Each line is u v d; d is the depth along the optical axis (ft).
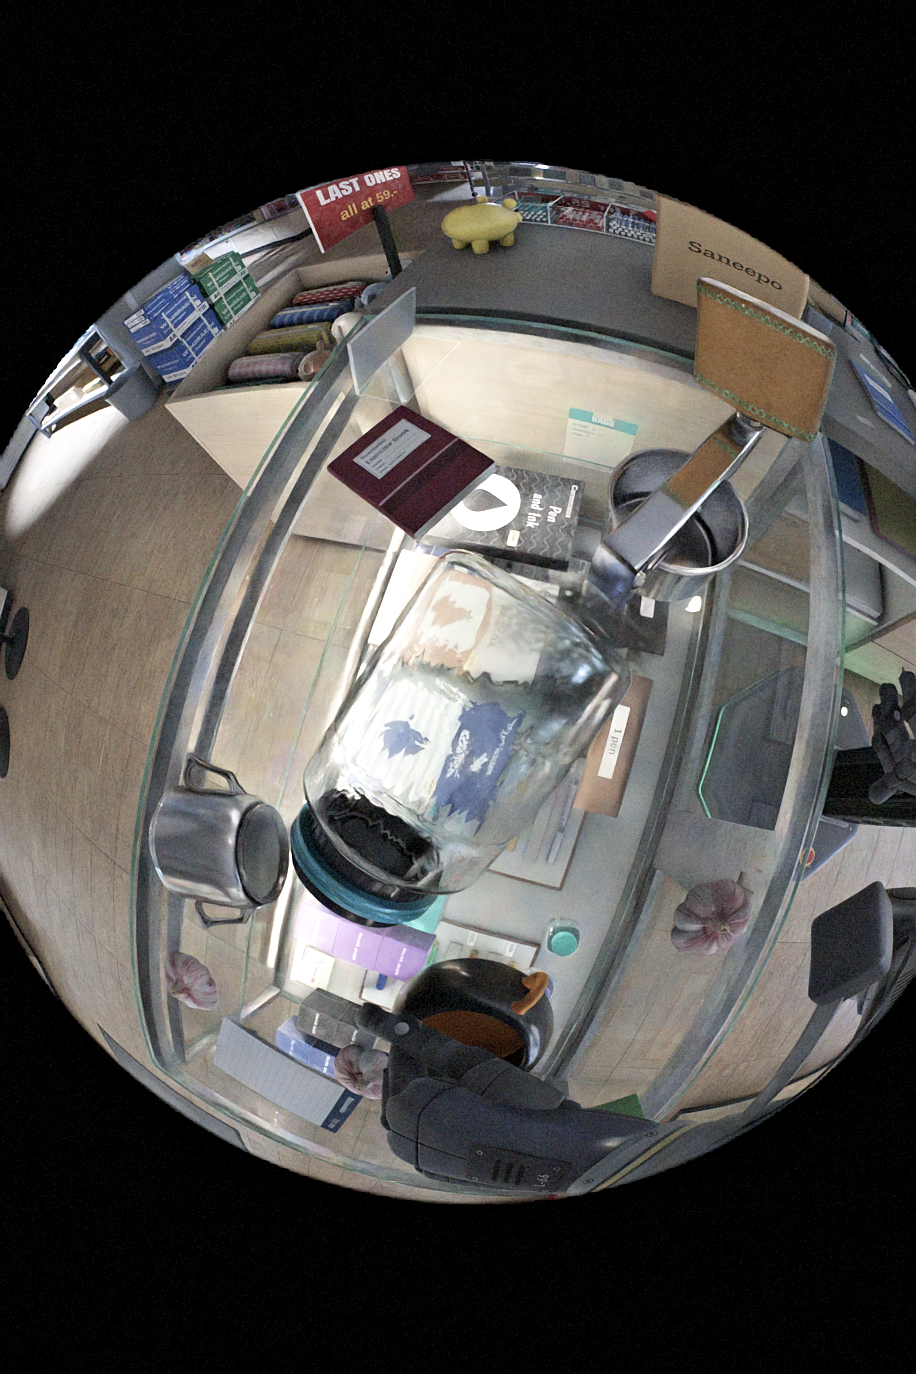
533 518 1.902
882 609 2.573
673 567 0.903
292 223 5.758
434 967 0.941
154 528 4.913
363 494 1.202
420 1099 0.382
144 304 2.969
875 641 2.758
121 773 4.340
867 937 0.193
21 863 4.320
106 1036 3.537
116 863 4.152
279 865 1.026
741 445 0.826
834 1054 2.617
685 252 0.998
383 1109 0.414
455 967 0.920
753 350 0.601
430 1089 0.398
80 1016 3.616
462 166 5.937
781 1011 3.171
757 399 0.709
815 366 0.514
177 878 0.828
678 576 0.945
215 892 0.832
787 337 0.501
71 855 4.232
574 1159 0.240
